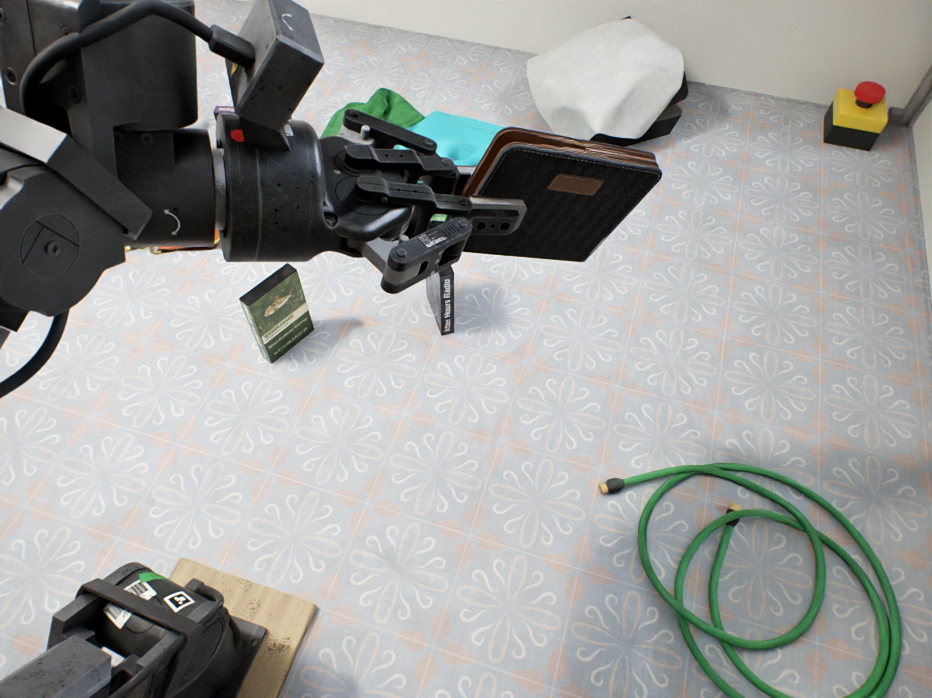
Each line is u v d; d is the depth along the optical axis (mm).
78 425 740
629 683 593
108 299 843
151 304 839
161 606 464
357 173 369
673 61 945
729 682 593
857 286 860
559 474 708
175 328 817
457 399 761
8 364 786
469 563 653
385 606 630
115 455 719
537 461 716
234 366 786
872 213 938
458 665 601
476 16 1144
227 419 745
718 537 669
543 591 638
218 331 815
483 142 1020
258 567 650
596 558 657
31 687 387
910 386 773
